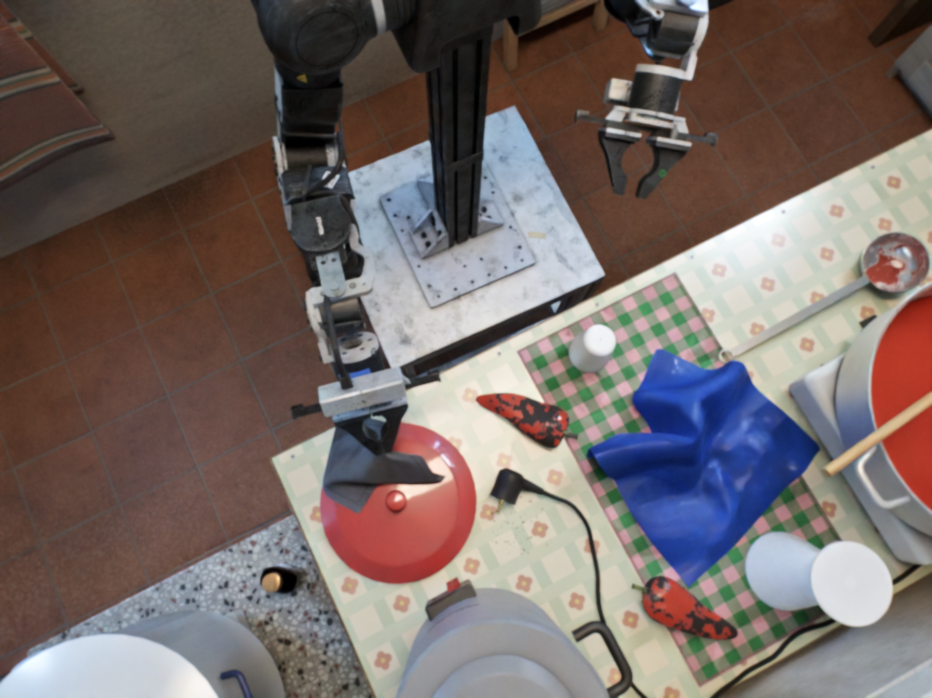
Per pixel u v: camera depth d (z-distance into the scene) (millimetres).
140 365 1762
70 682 892
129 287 1812
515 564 886
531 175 1374
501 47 1986
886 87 1958
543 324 962
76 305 1800
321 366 1763
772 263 984
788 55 1982
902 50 1986
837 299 937
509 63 1930
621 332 958
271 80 1702
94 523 1670
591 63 1974
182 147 1770
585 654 861
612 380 942
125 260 1829
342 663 1264
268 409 1736
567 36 1995
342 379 718
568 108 1940
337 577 882
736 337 958
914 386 832
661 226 1857
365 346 763
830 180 1015
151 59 1471
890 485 772
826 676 794
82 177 1698
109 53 1408
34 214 1737
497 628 610
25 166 1440
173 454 1709
